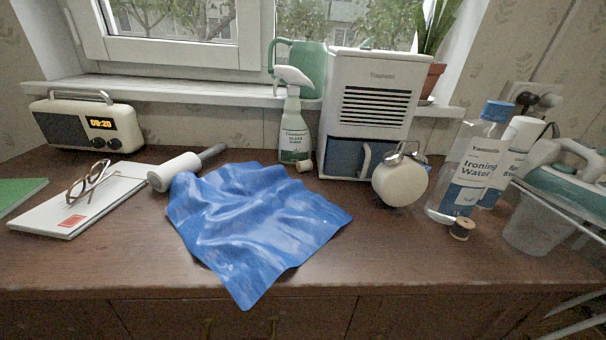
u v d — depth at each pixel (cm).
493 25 57.6
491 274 35.8
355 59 41.9
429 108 63.8
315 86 59.5
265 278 31.2
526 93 62.1
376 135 49.6
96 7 60.1
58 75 61.0
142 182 48.7
